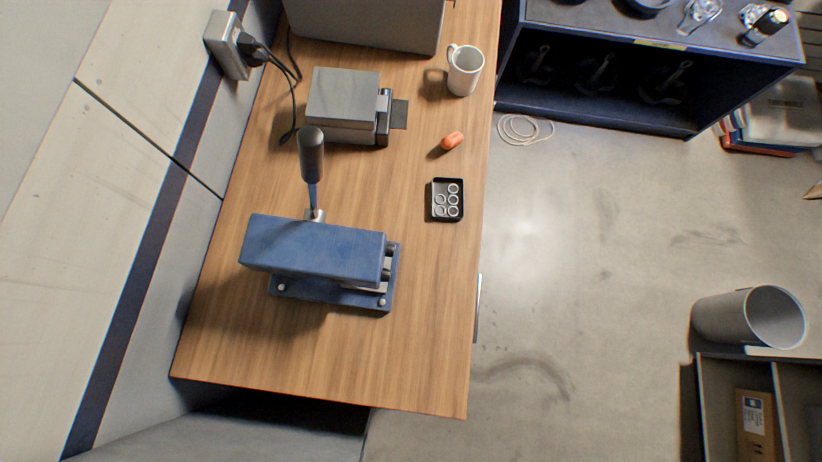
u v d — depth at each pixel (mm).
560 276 1742
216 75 751
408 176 880
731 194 1908
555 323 1677
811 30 1739
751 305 1619
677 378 1629
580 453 1525
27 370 447
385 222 843
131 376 632
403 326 777
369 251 613
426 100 944
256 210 839
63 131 448
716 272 1780
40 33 313
